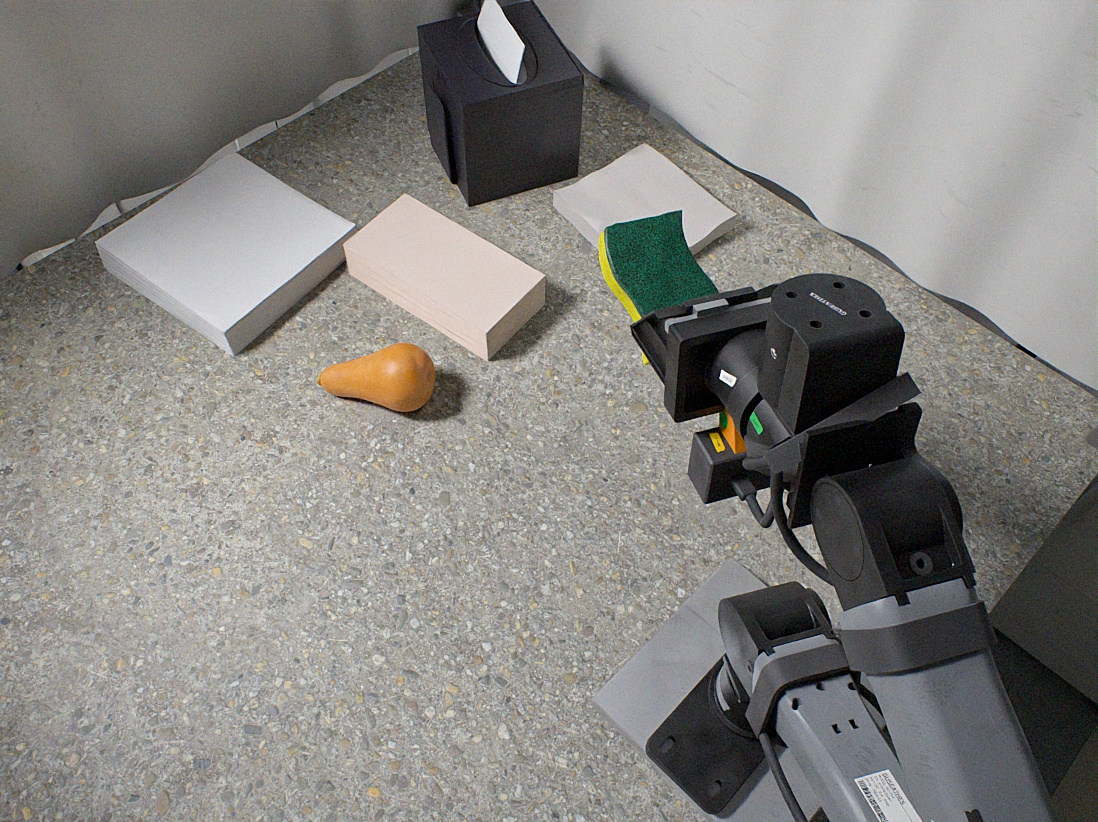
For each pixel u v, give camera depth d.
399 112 1.197
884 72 0.927
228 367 0.968
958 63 0.878
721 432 0.646
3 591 0.827
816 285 0.509
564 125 1.064
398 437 0.926
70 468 0.897
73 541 0.855
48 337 0.983
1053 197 0.893
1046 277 0.942
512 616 0.826
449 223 1.024
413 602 0.831
